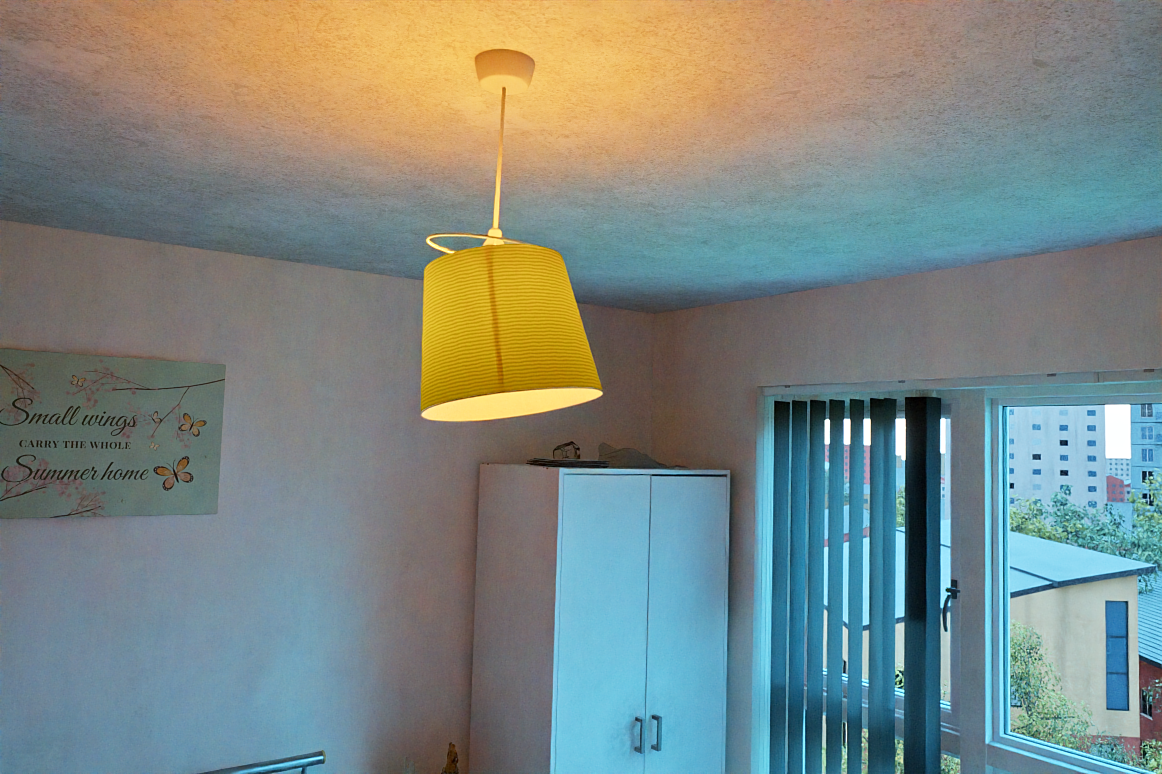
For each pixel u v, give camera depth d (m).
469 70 1.351
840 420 3.059
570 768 2.793
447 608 3.160
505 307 1.175
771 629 3.166
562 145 1.679
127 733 2.549
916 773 2.684
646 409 3.739
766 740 3.244
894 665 2.851
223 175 1.939
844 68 1.306
